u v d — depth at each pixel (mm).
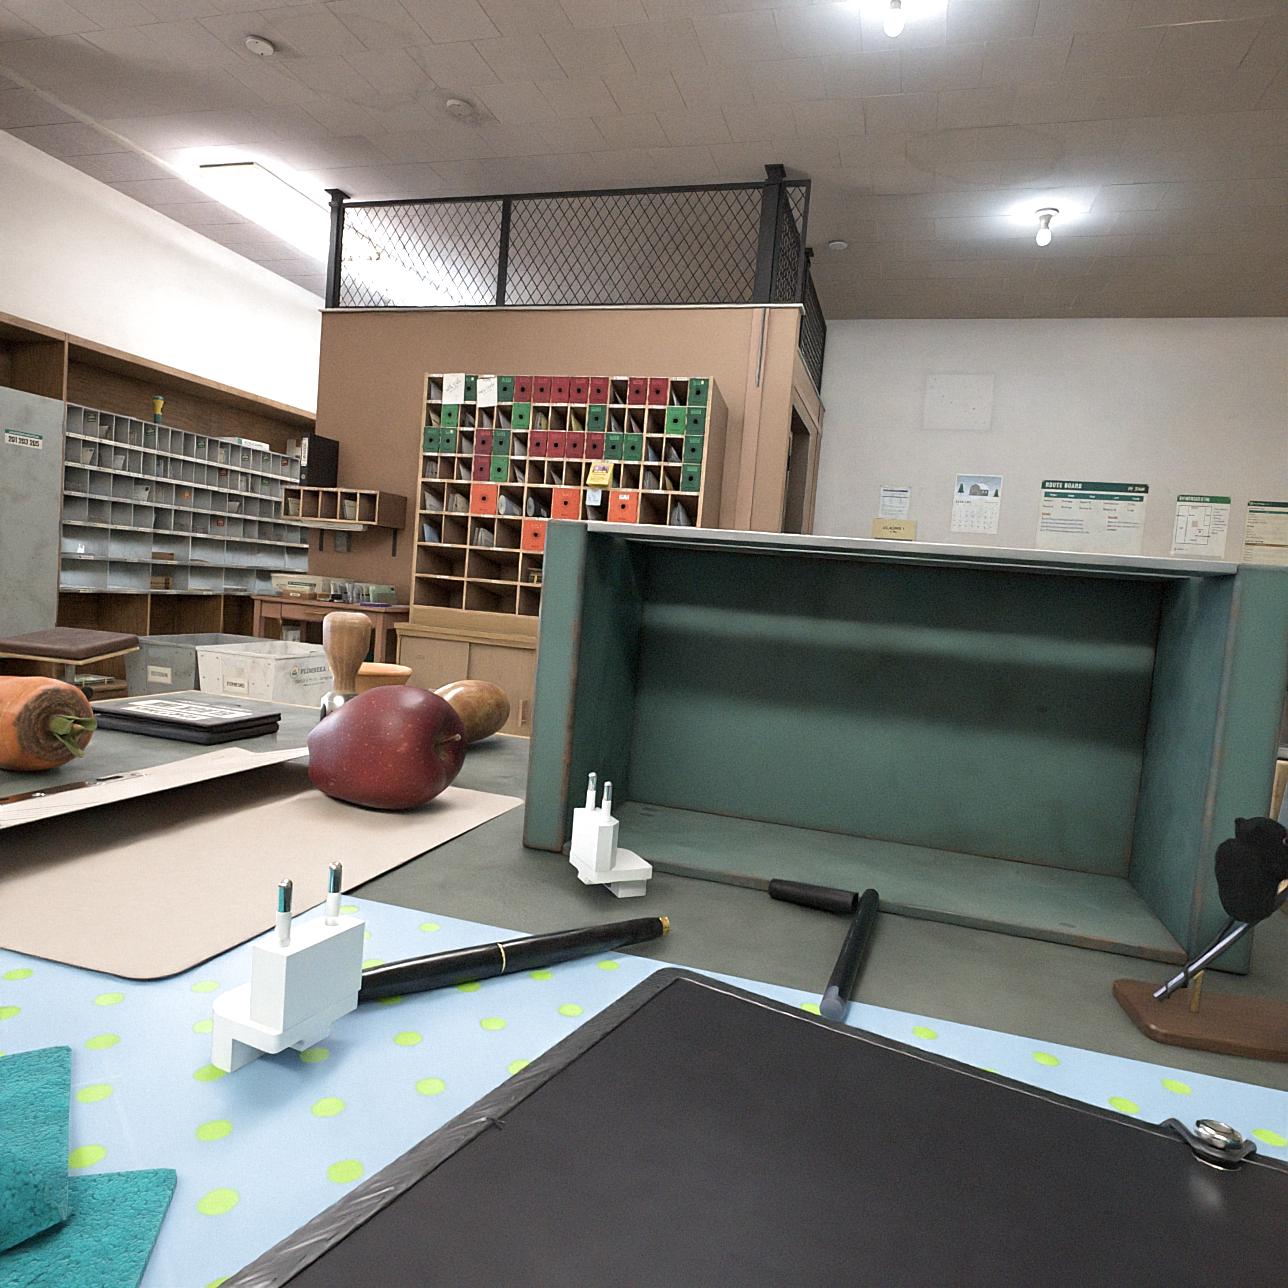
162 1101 232
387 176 4740
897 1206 192
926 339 6351
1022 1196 202
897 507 6451
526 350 4687
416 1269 156
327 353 5039
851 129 3881
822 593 535
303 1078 247
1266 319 5746
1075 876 491
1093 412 6060
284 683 3082
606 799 407
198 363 5943
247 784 557
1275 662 374
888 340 6426
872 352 6462
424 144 4346
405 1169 182
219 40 3604
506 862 452
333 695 671
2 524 4484
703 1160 200
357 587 4736
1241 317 5786
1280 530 5770
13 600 4578
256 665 3034
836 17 3143
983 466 6277
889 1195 196
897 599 522
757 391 4331
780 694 545
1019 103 3576
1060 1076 282
